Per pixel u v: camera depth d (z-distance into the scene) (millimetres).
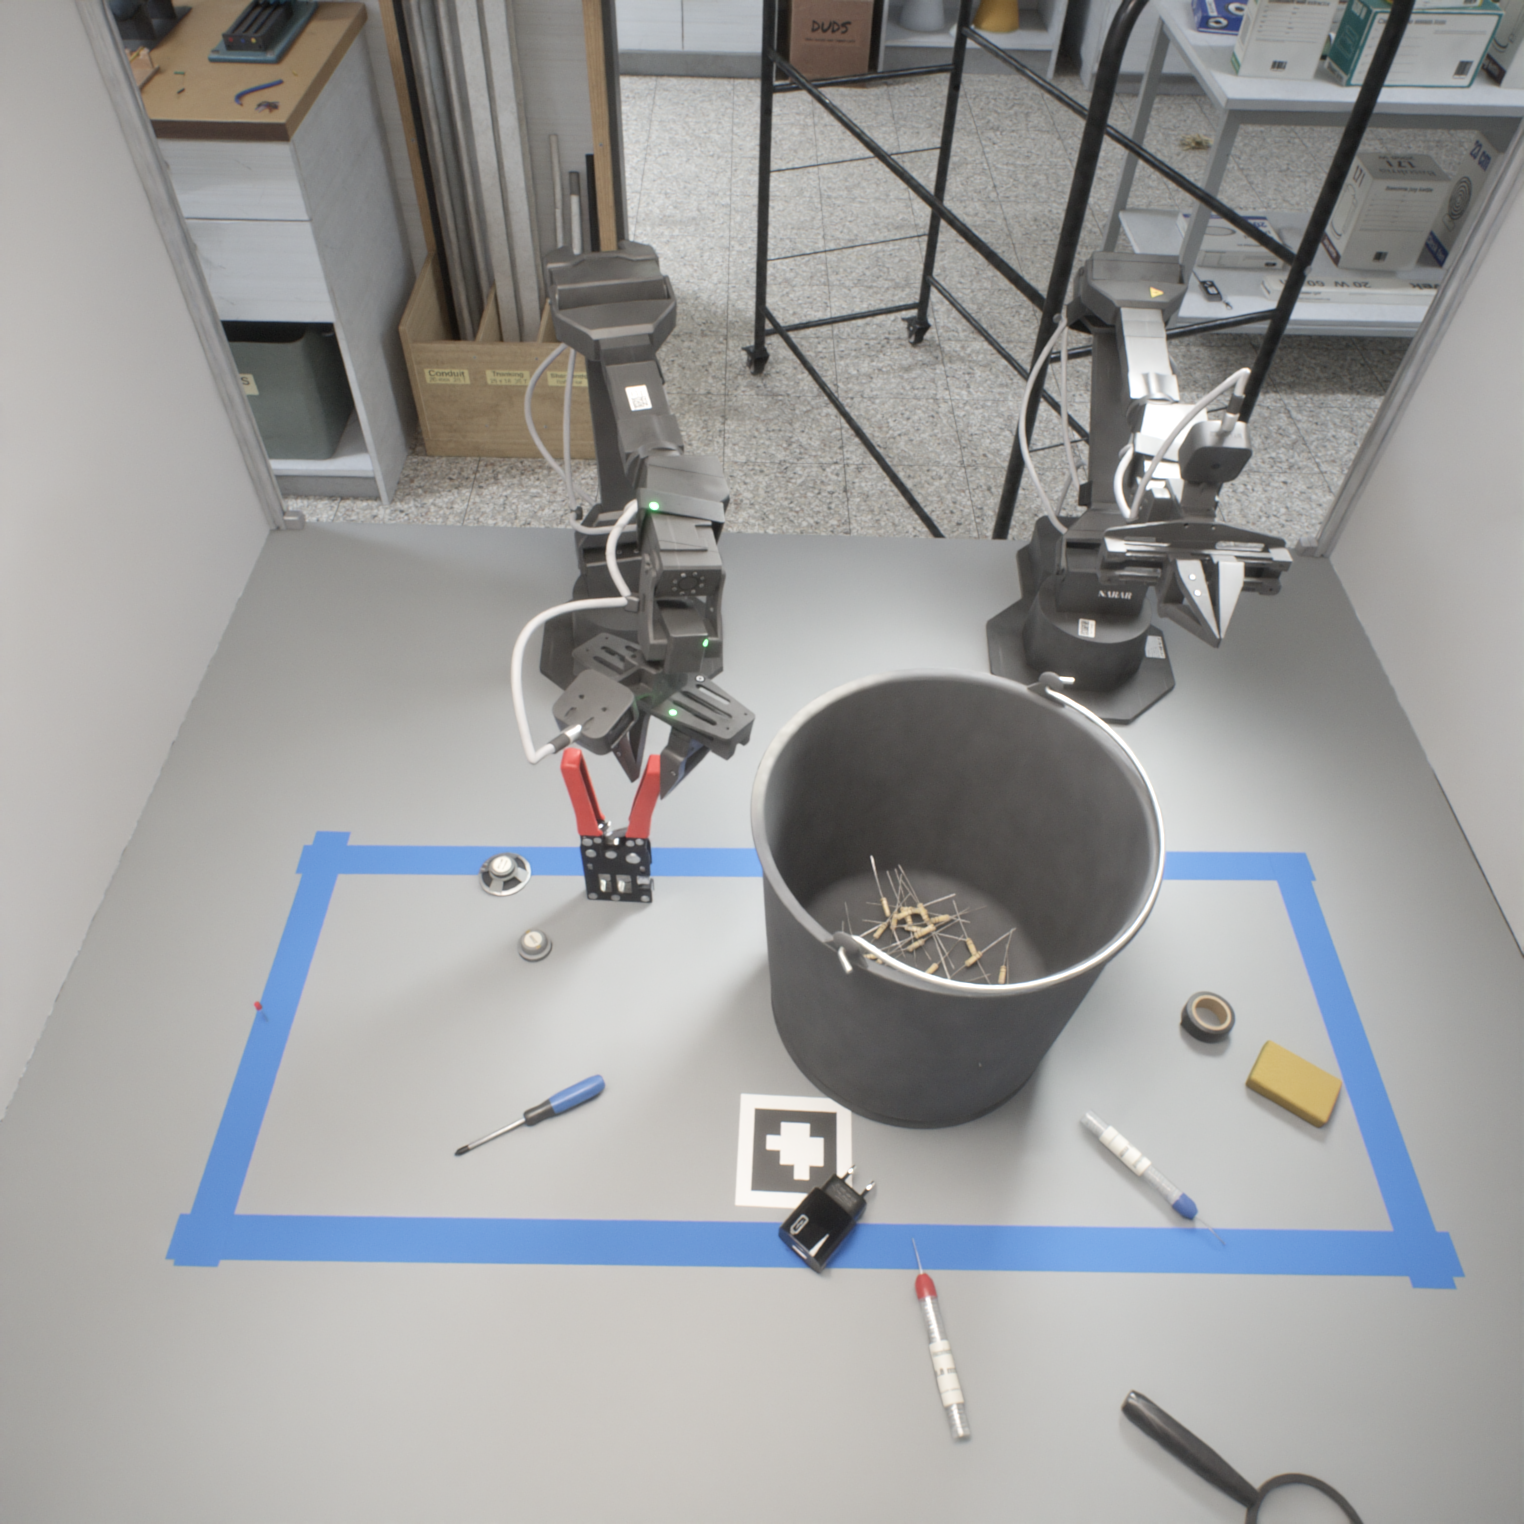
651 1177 916
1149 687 1275
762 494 2763
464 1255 874
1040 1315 857
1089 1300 864
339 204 2327
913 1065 841
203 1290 853
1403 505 1286
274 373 2462
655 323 932
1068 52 4780
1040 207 3821
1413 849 1149
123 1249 871
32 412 951
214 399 1273
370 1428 798
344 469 2624
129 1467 779
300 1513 765
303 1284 858
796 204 3789
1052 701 901
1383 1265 886
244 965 1031
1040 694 904
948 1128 949
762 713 1248
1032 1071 946
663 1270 871
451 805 1155
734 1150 932
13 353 925
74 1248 870
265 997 1011
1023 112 4348
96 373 1043
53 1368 817
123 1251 870
